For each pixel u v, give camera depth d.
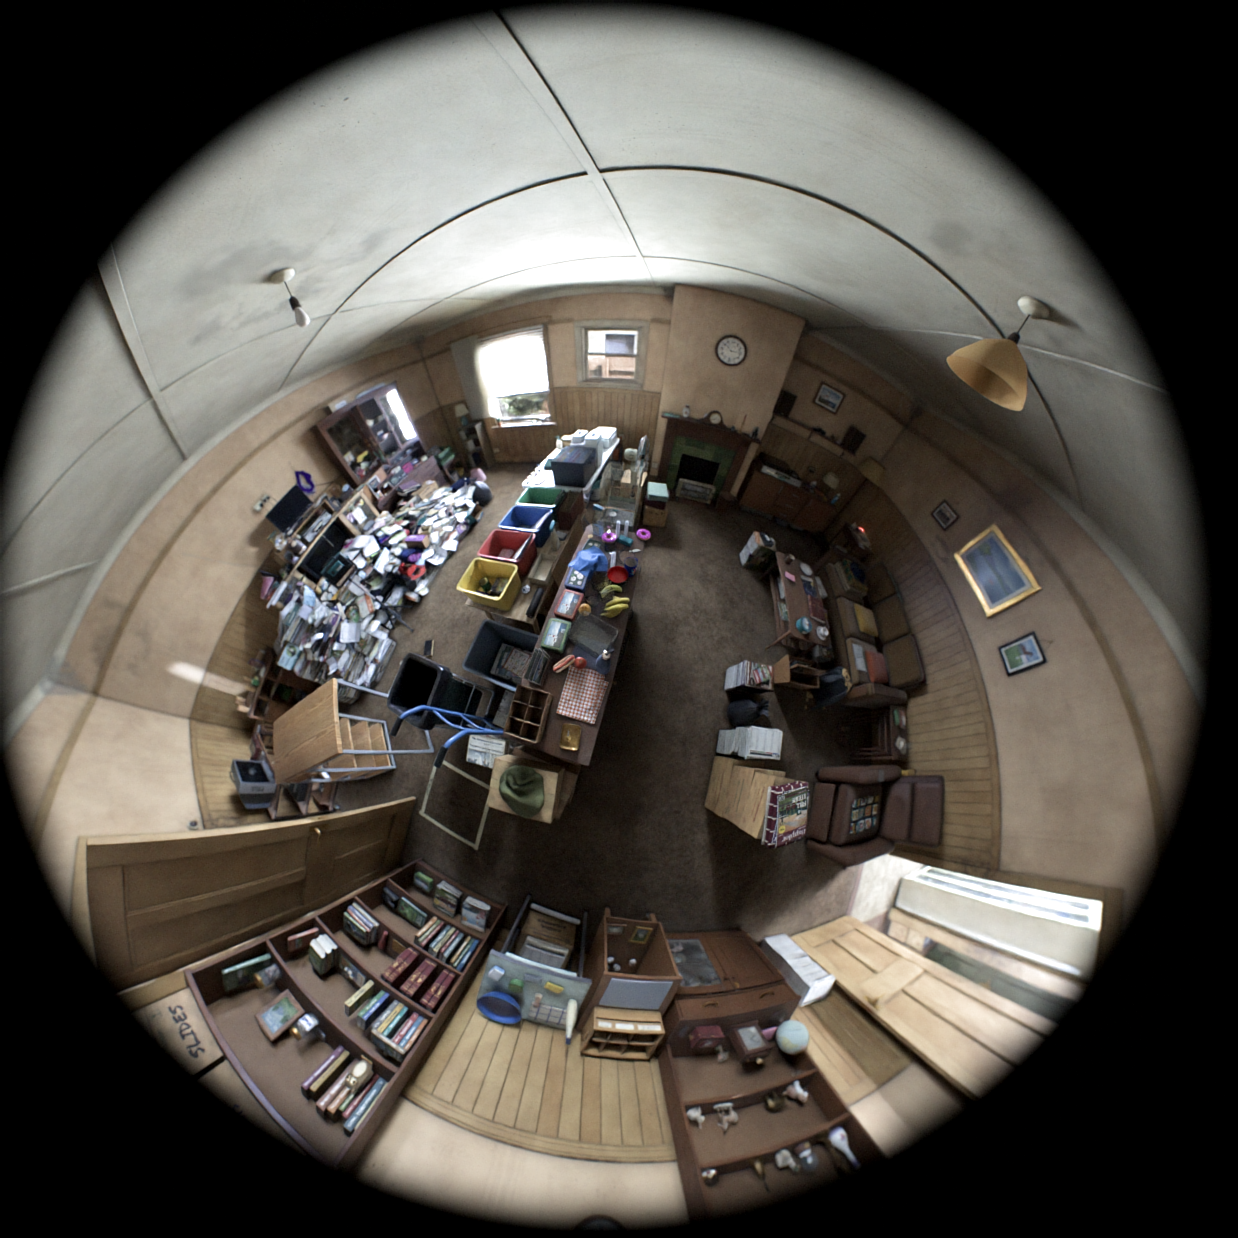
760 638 2.068
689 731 1.696
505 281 0.723
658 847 1.249
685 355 1.517
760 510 2.823
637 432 2.821
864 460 1.655
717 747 1.599
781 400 1.604
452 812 1.325
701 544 2.655
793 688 1.805
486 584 1.597
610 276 0.825
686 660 1.984
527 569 1.722
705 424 2.069
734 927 0.751
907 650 1.154
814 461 2.120
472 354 1.832
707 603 2.259
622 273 0.757
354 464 1.798
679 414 2.184
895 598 1.399
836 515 2.389
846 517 2.387
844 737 1.448
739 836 1.222
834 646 1.844
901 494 1.284
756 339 1.082
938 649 0.856
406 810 1.191
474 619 2.180
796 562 1.992
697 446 2.483
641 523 2.809
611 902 1.008
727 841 1.215
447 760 1.541
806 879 0.857
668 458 2.754
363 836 0.729
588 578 1.393
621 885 1.090
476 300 0.959
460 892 0.898
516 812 0.831
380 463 2.055
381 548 2.167
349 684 1.007
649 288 1.019
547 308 1.361
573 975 0.376
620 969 0.541
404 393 1.948
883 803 0.762
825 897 0.676
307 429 0.968
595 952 0.589
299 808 0.685
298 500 1.158
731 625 2.141
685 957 0.603
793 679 1.803
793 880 0.889
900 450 1.123
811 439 1.900
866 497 1.906
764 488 2.505
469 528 2.832
